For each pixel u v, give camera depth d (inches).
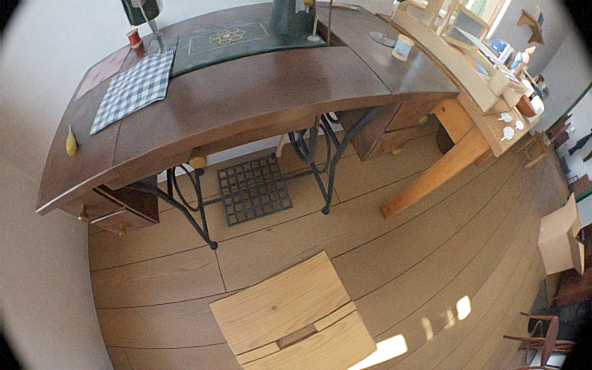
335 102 9.46
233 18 13.78
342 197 39.53
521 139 61.09
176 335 26.01
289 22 11.02
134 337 23.77
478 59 17.64
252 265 33.31
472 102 12.87
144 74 9.68
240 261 33.43
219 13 14.63
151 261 31.45
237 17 13.87
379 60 11.61
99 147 7.57
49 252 16.47
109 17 9.13
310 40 11.53
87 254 28.84
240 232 35.59
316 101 9.15
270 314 15.39
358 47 12.14
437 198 40.71
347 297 16.30
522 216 39.88
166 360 23.11
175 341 25.41
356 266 34.04
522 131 13.38
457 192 41.83
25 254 9.58
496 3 8.72
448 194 41.38
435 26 16.74
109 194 10.27
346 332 14.83
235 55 10.46
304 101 9.10
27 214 12.33
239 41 11.25
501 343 21.69
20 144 9.11
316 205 38.57
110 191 10.46
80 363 10.67
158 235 33.79
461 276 32.59
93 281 26.73
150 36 13.23
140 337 24.13
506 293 28.86
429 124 51.07
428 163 44.74
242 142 11.52
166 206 36.42
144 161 7.97
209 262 32.84
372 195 40.07
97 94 9.59
